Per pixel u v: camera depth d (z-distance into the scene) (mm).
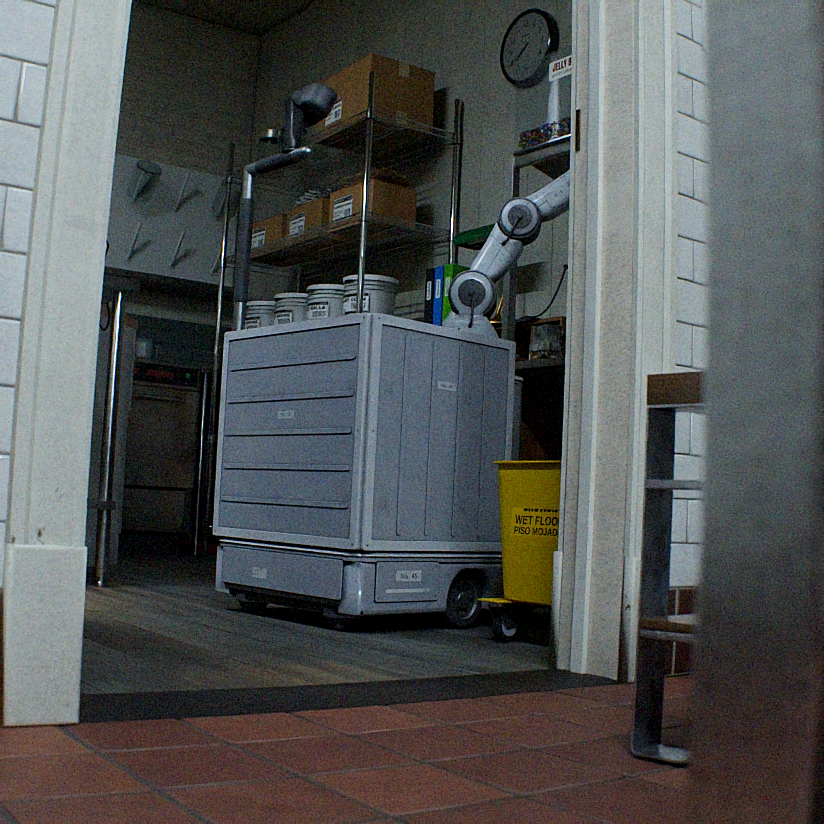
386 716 1442
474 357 2572
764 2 316
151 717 1329
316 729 1333
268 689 1576
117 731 1241
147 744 1188
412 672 1847
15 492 1230
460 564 2529
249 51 5950
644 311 1876
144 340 5535
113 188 5439
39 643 1234
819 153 298
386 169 4347
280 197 5605
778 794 289
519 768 1173
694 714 316
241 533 2618
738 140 322
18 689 1216
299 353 2522
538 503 2235
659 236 1904
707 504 321
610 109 1953
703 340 1988
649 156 1902
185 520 5010
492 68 4275
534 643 2331
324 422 2433
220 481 2704
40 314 1258
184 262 5659
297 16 5658
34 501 1249
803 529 292
